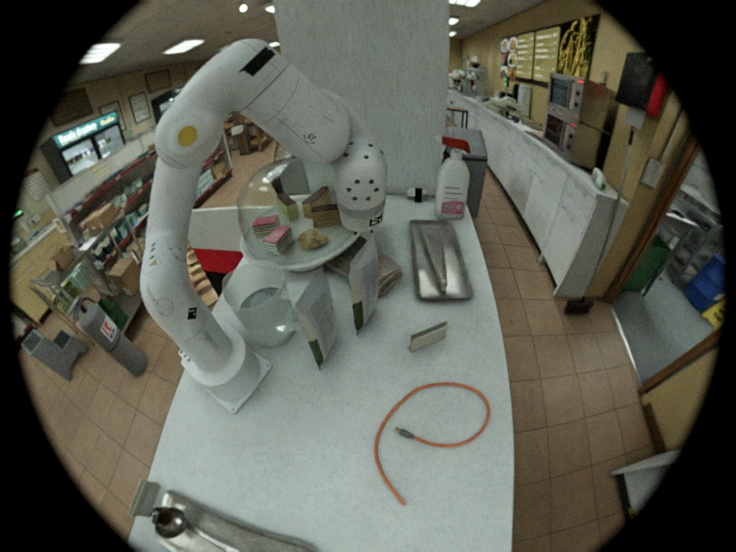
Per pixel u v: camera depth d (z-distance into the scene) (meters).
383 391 0.429
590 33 0.991
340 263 0.610
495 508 0.251
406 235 0.733
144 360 1.345
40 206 1.560
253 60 0.166
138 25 1.171
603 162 1.247
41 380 1.016
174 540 0.186
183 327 0.288
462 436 0.357
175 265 0.275
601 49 0.974
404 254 0.676
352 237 0.577
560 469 0.821
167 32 1.658
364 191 0.352
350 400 0.419
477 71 3.609
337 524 0.258
